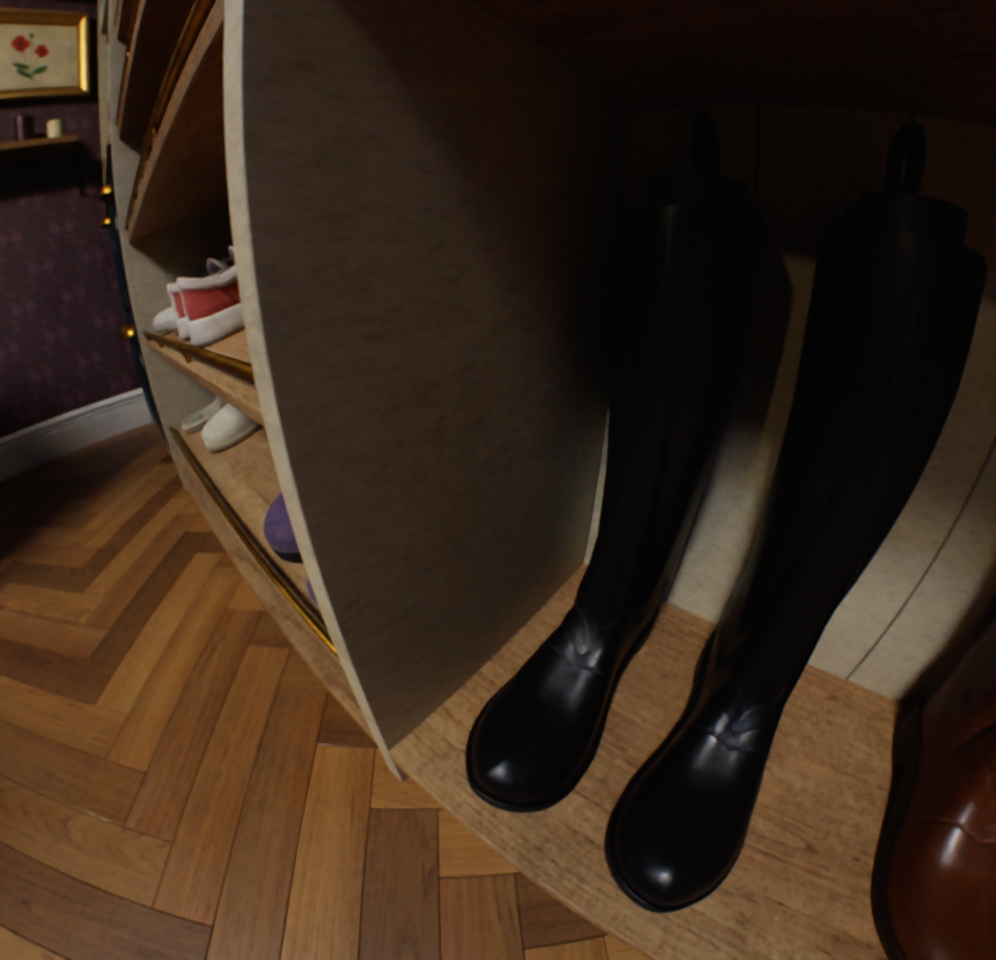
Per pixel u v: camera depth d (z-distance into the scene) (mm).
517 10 142
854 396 158
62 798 235
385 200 154
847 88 138
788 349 272
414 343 196
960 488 194
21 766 245
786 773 237
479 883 248
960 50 65
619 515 282
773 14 102
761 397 302
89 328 1073
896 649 258
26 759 255
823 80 140
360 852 269
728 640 281
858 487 162
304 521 177
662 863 171
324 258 144
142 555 640
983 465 177
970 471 185
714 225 176
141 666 424
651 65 185
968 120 104
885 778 199
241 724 378
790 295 255
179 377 784
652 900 160
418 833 291
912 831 136
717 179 177
